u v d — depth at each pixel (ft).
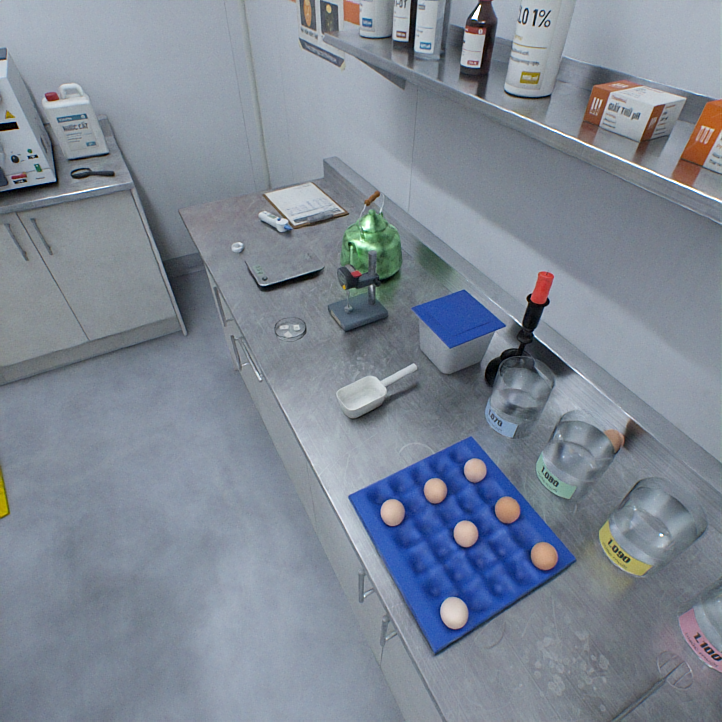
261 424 7.115
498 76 3.049
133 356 8.177
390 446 3.278
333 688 4.727
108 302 7.452
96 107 7.482
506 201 3.788
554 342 3.668
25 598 5.336
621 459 3.203
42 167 6.053
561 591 2.589
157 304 7.888
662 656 2.367
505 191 3.761
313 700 4.656
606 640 2.418
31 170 6.018
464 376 3.762
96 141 6.864
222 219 5.620
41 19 6.548
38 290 6.824
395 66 3.328
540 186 3.428
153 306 7.876
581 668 2.329
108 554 5.696
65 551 5.723
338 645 5.000
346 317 4.184
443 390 3.655
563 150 2.327
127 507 6.139
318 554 5.698
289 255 4.941
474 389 3.662
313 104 6.474
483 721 2.178
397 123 4.802
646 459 3.141
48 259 6.622
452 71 3.139
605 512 2.925
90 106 6.582
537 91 2.684
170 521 6.000
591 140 2.231
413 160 4.769
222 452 6.753
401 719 4.548
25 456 6.702
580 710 2.208
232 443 6.865
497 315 4.055
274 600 5.322
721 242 2.477
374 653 4.453
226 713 4.581
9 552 5.713
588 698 2.242
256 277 4.651
